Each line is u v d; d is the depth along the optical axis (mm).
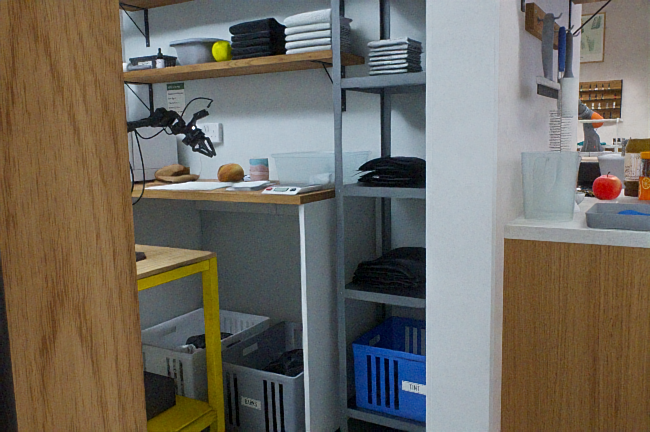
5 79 224
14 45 227
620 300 1114
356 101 2369
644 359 1106
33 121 235
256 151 2655
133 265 283
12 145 228
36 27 234
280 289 2685
